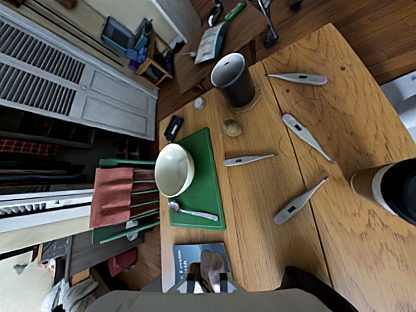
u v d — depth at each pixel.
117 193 0.542
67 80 1.112
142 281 1.521
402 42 0.564
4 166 0.833
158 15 1.644
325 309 0.072
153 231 1.551
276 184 0.227
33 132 1.165
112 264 1.598
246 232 0.242
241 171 0.272
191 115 0.405
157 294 0.093
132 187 0.636
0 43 0.784
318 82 0.205
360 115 0.172
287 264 0.192
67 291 1.574
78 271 1.045
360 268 0.144
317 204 0.186
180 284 0.116
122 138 1.691
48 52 1.021
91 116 1.238
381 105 0.159
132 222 1.382
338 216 0.168
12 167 0.898
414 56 0.532
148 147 2.000
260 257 0.218
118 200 0.528
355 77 0.181
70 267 1.011
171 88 1.911
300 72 0.233
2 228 0.633
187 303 0.085
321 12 0.830
